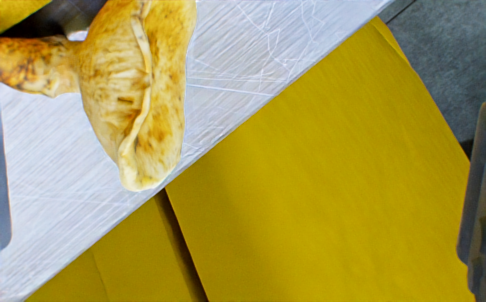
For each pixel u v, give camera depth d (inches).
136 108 12.89
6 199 4.06
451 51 71.21
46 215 16.43
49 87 13.70
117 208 16.81
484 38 71.37
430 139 54.27
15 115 14.95
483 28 70.71
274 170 28.54
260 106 16.35
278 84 16.14
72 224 16.73
